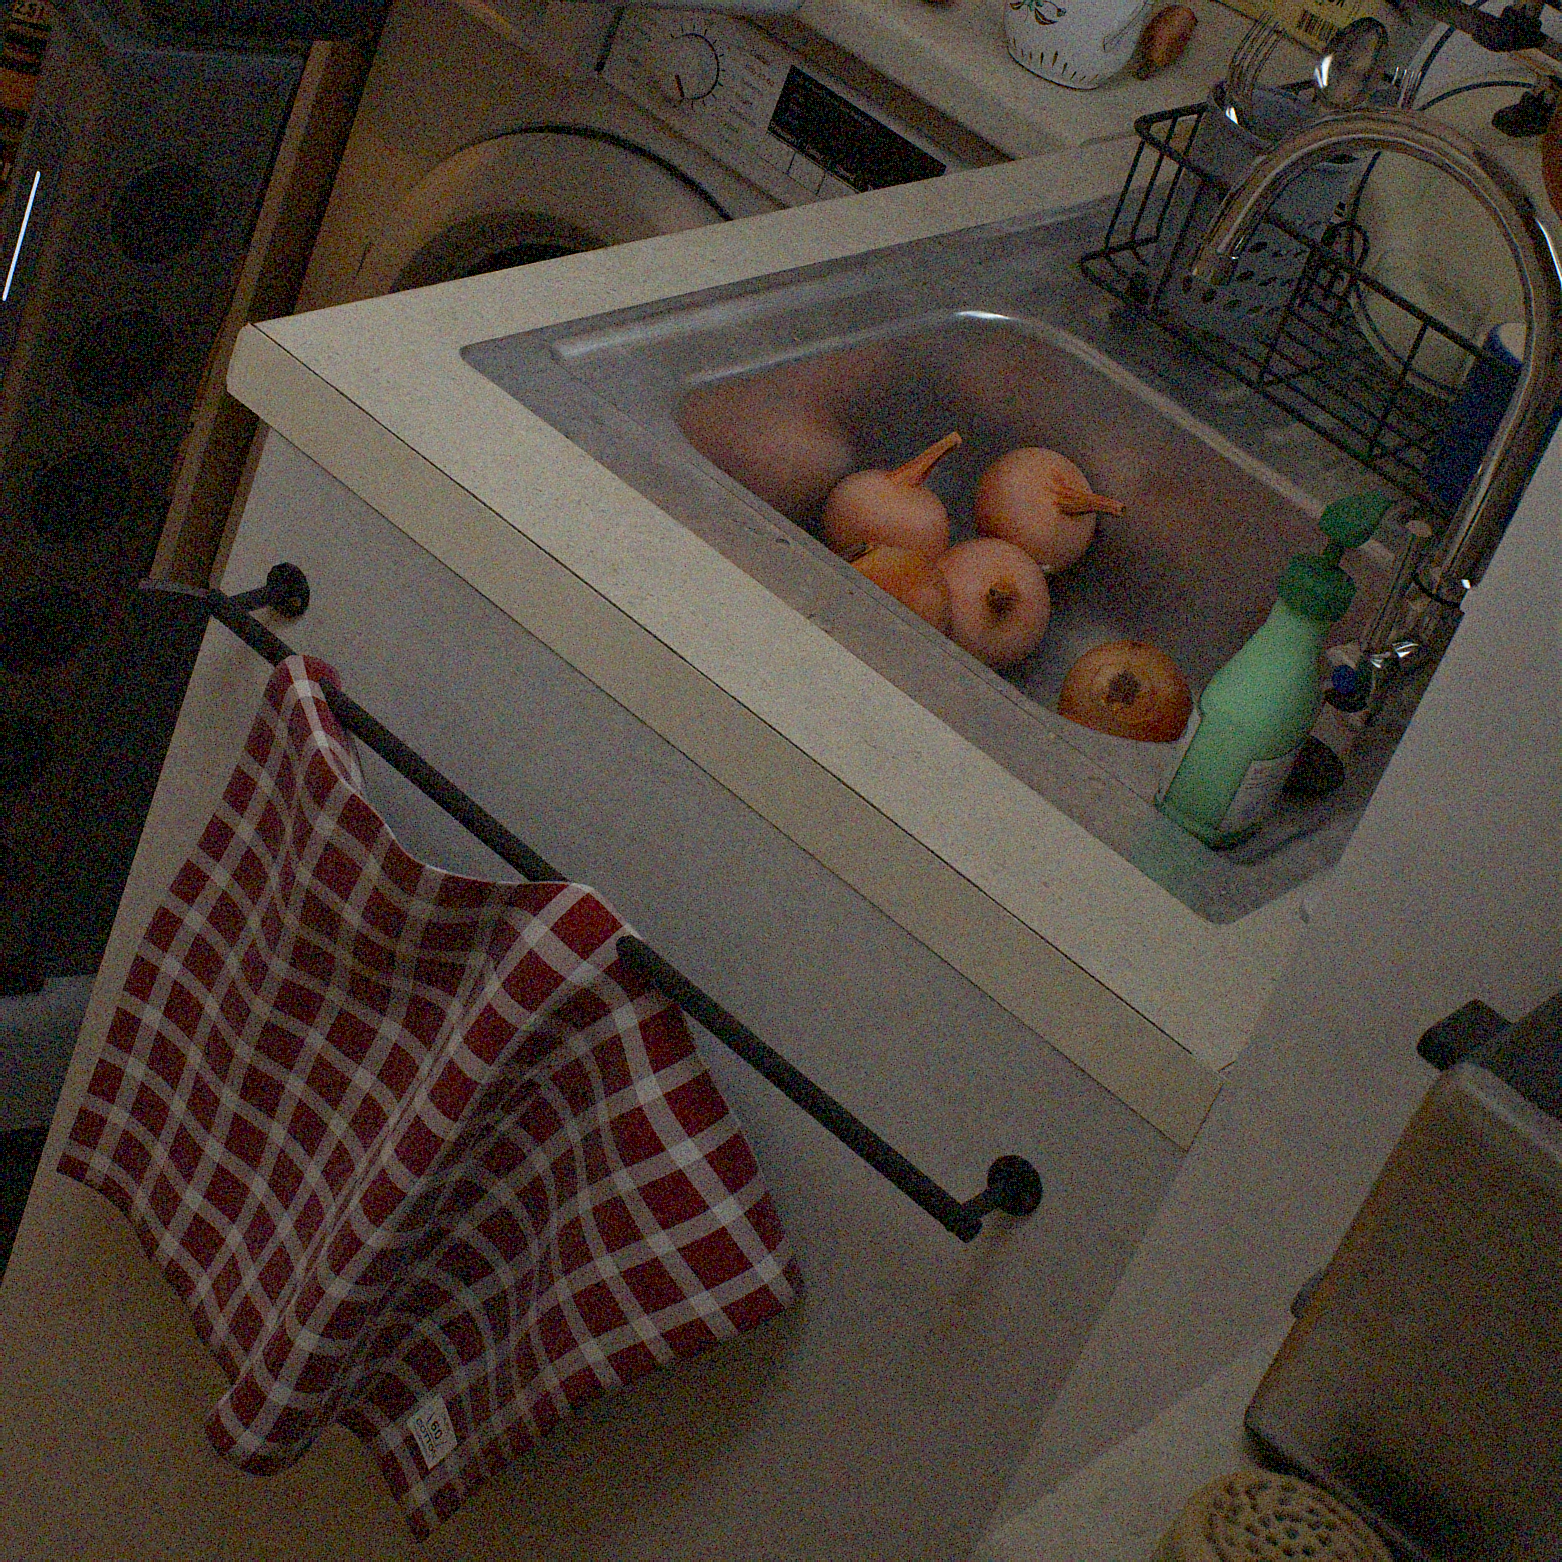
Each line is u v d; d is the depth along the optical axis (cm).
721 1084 171.6
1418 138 176.7
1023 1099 160.1
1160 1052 154.7
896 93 256.8
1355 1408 128.0
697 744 168.6
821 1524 172.7
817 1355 170.8
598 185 272.0
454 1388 183.2
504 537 174.1
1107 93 249.1
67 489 216.6
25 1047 238.3
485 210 279.2
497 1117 173.9
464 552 176.0
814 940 166.3
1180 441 209.8
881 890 163.1
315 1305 175.1
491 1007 169.7
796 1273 168.9
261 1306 182.7
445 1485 184.1
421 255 284.9
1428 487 212.8
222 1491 201.8
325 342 183.4
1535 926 141.5
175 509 309.1
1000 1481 164.9
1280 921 165.0
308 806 174.6
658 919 172.3
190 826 192.8
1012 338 213.9
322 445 180.9
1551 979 141.4
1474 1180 123.2
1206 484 209.1
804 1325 171.0
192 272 211.7
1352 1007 147.8
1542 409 175.4
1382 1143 148.0
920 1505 168.3
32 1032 237.8
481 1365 181.1
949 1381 165.8
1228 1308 154.5
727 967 170.1
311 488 182.1
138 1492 206.8
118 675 272.0
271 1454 178.7
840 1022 166.2
